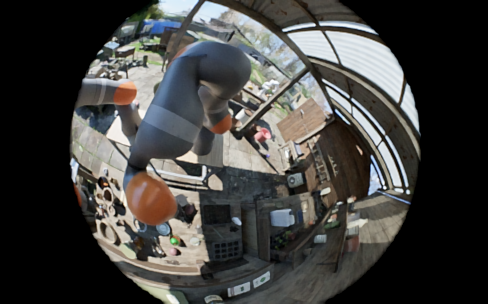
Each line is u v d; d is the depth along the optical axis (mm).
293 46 818
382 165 525
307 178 2560
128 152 834
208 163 820
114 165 583
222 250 481
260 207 821
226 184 1679
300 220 1008
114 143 376
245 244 765
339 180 1727
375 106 397
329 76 1038
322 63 792
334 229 618
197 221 558
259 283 172
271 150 2994
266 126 3528
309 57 1027
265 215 804
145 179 127
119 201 236
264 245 563
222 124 516
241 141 2407
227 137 2206
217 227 612
